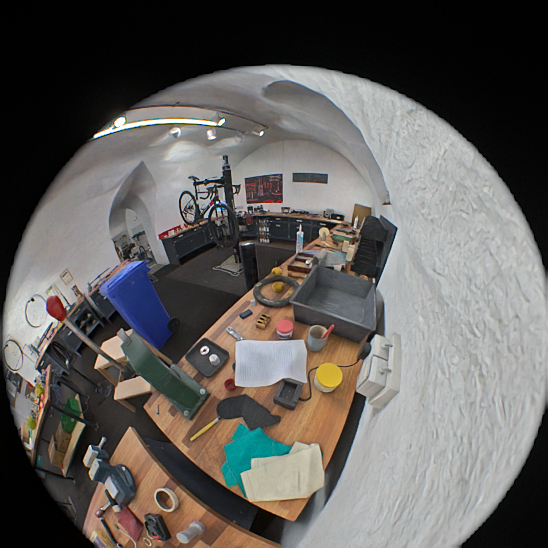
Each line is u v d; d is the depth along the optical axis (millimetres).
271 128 1158
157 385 319
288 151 2034
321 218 2907
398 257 513
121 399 982
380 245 893
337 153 1698
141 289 1198
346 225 2424
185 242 3160
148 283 1260
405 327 360
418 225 210
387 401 336
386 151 174
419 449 129
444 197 74
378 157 291
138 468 305
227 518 287
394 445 202
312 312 645
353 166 1820
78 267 1221
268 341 673
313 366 596
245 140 1584
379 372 348
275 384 554
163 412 467
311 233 3150
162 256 3342
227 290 2391
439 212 107
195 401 466
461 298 106
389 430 254
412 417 191
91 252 1376
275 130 1247
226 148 1705
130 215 3076
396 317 478
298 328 720
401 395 269
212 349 650
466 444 51
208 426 442
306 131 1108
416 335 274
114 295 917
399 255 489
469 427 56
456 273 111
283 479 344
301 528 312
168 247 3008
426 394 172
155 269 3478
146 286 1248
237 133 1161
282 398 470
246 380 559
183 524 206
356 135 563
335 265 983
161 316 1579
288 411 491
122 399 1012
